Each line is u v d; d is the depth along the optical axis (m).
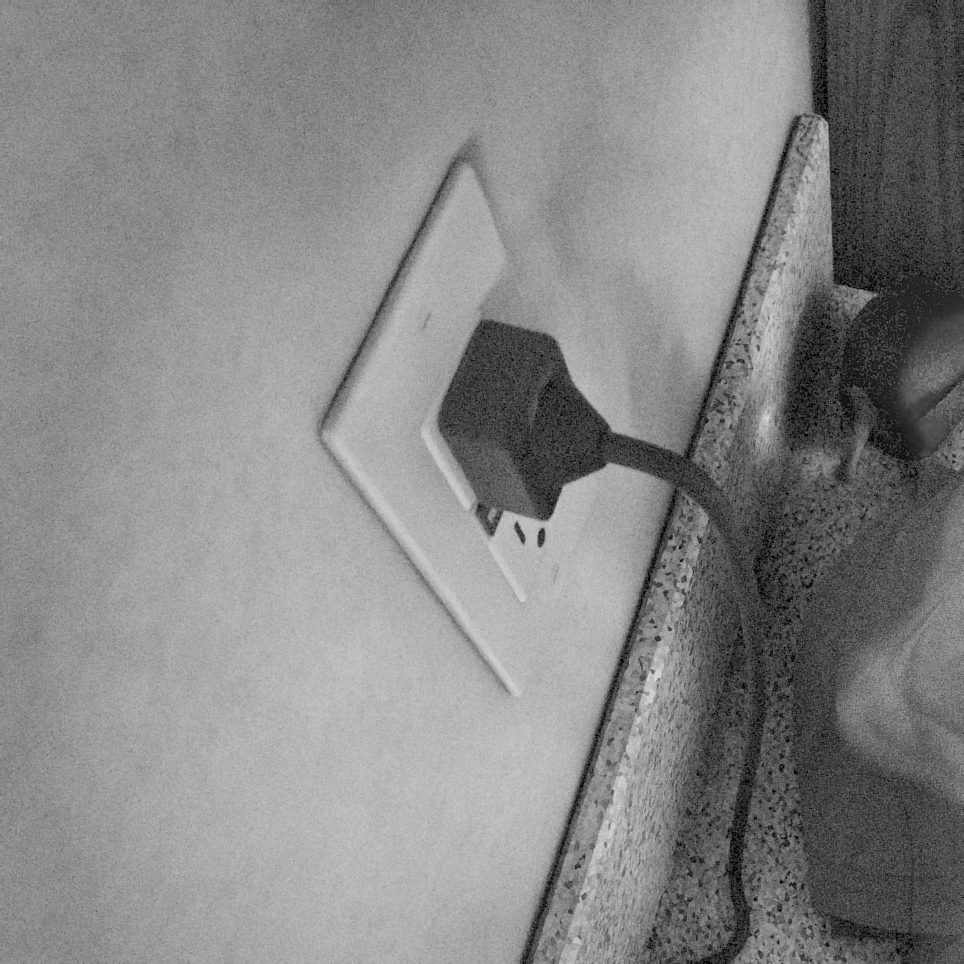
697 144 0.363
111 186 0.136
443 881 0.268
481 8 0.214
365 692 0.216
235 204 0.158
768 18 0.422
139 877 0.162
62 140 0.128
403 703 0.232
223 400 0.162
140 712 0.157
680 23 0.326
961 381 0.492
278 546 0.181
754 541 0.494
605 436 0.224
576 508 0.301
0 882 0.138
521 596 0.272
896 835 0.420
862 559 0.381
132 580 0.151
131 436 0.146
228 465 0.166
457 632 0.252
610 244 0.302
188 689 0.166
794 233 0.463
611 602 0.358
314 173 0.174
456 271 0.214
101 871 0.155
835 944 0.429
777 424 0.498
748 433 0.442
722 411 0.418
